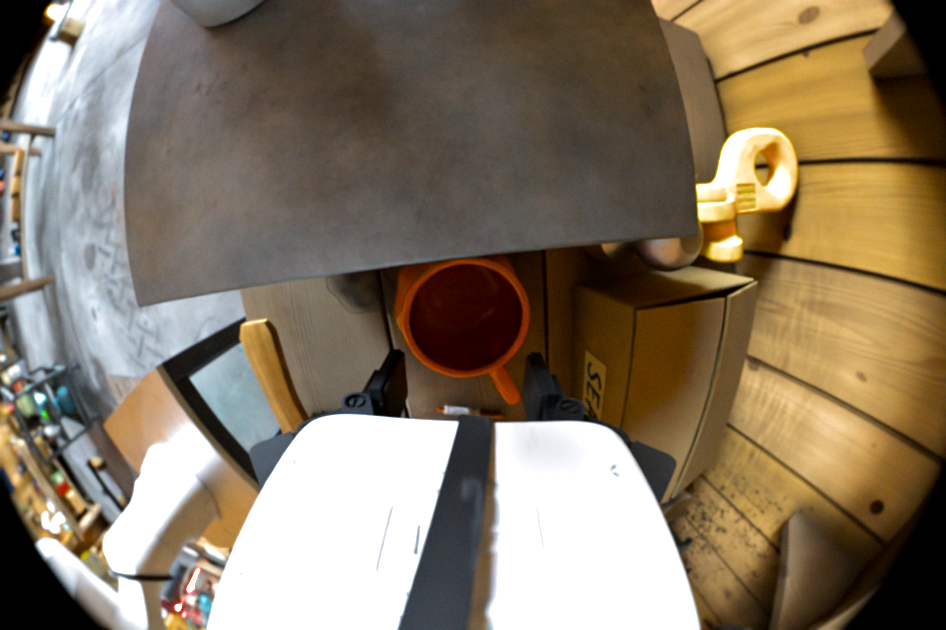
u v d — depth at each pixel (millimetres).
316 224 87
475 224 94
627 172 98
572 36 84
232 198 80
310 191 84
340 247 90
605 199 99
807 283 211
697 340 188
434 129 86
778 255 256
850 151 111
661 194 102
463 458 62
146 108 61
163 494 203
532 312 289
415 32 77
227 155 76
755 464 266
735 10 171
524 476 59
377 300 265
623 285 251
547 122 90
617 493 52
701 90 265
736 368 216
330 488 51
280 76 73
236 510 297
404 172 88
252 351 189
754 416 289
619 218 101
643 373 197
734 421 330
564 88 88
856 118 85
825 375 176
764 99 207
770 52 160
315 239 88
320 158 83
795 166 188
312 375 270
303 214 85
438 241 94
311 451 62
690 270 281
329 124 81
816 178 171
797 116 168
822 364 183
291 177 82
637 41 86
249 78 71
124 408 234
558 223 98
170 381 255
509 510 50
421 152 87
